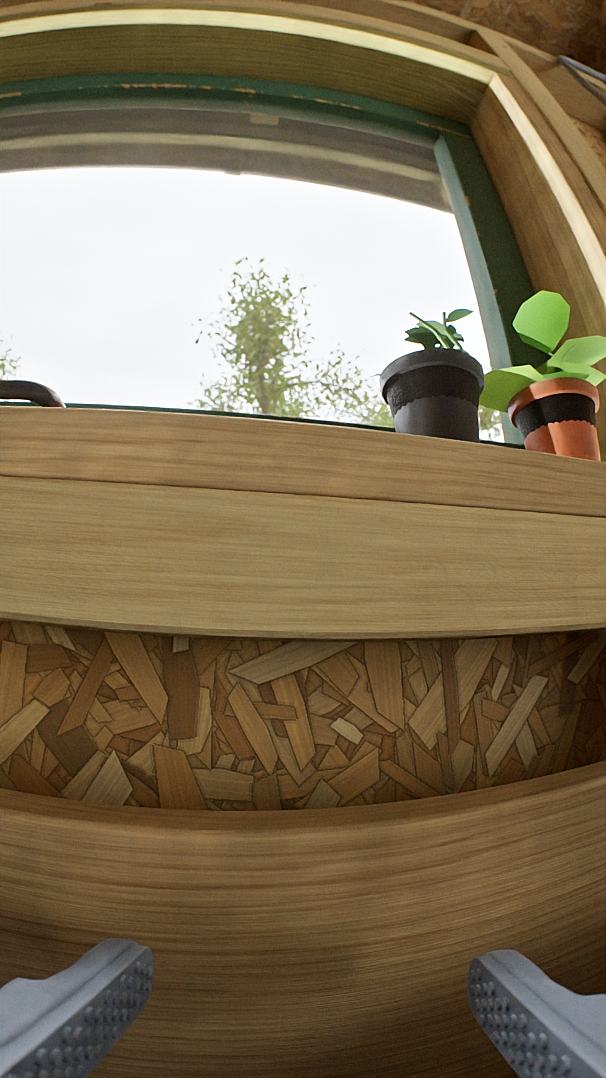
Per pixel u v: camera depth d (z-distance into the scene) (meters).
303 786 0.189
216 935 0.089
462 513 0.160
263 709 0.197
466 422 0.187
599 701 0.229
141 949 0.069
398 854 0.104
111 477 0.142
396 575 0.148
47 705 0.178
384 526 0.153
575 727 0.221
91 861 0.089
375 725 0.204
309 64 0.354
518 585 0.156
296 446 0.157
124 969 0.059
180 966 0.083
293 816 0.113
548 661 0.230
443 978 0.093
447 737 0.208
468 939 0.098
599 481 0.181
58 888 0.084
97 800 0.170
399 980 0.091
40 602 0.124
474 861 0.106
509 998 0.052
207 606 0.134
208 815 0.110
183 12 0.284
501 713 0.217
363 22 0.323
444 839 0.107
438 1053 0.082
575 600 0.159
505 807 0.113
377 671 0.212
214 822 0.105
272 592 0.139
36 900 0.082
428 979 0.092
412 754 0.203
